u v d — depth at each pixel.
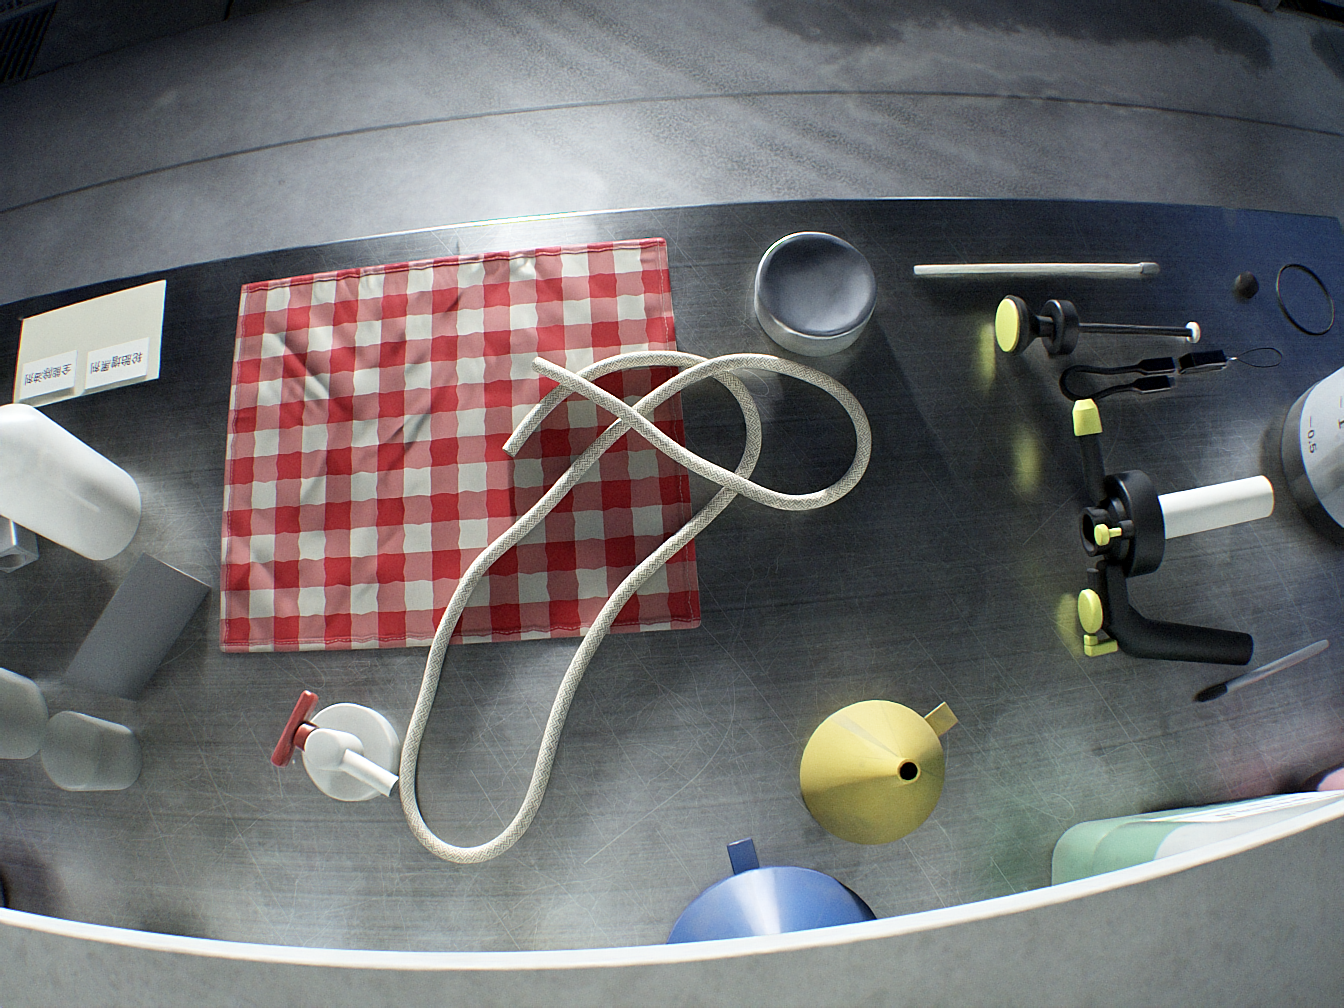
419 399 0.649
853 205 0.696
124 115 1.779
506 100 1.757
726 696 0.593
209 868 0.554
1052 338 0.647
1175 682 0.592
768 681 0.596
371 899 0.553
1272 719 0.582
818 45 1.803
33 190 1.729
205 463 0.636
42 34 1.890
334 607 0.607
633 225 0.689
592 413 0.646
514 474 0.634
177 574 0.562
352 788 0.555
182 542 0.619
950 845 0.564
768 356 0.646
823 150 1.722
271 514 0.625
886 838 0.551
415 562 0.616
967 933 0.136
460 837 0.566
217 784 0.571
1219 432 0.646
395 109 1.755
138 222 1.691
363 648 0.600
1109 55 1.826
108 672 0.537
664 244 0.684
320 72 1.791
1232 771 0.572
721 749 0.584
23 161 1.756
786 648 0.602
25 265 1.671
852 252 0.648
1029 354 0.662
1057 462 0.638
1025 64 1.805
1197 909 0.136
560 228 0.689
